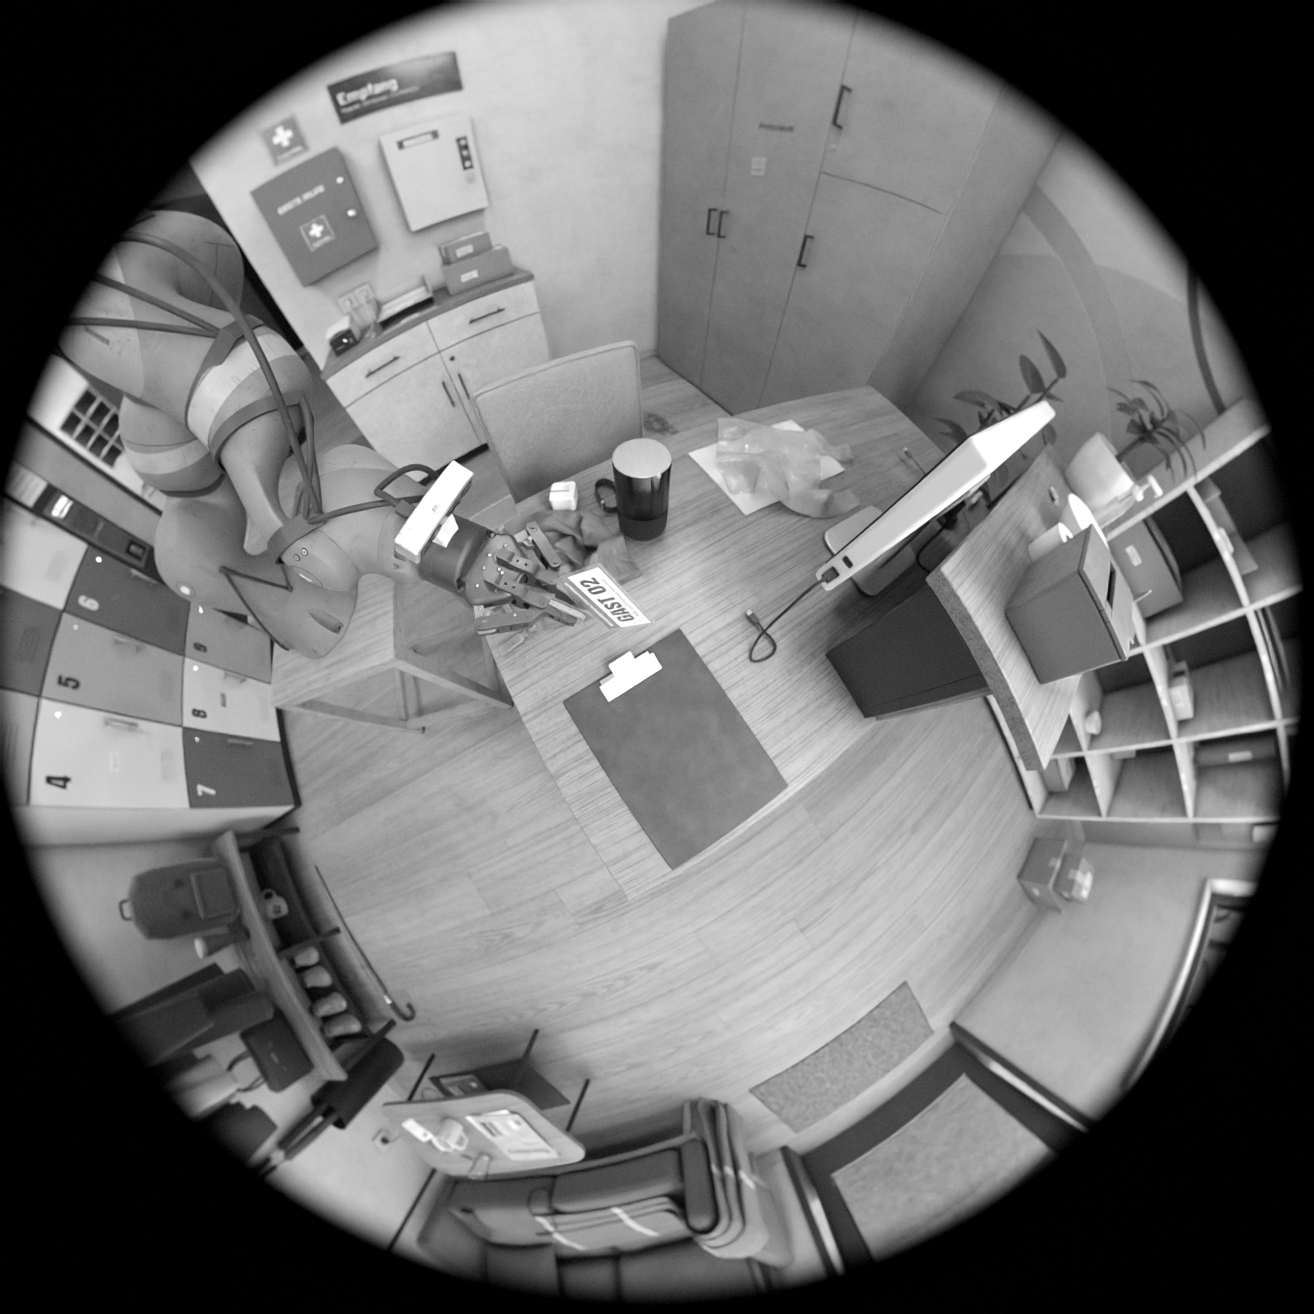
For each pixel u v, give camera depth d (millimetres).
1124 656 131
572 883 1065
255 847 838
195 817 509
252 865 781
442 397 1240
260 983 422
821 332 955
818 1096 624
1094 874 655
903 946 906
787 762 518
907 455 724
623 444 486
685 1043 811
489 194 662
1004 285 456
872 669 468
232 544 299
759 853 1102
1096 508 341
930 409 1144
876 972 876
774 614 598
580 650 575
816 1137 495
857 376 965
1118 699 645
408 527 225
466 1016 813
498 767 1197
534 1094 589
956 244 374
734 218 795
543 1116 424
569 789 505
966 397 751
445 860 1065
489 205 712
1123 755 587
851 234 547
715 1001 888
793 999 869
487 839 1106
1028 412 228
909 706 417
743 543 643
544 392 671
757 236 804
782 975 917
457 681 847
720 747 524
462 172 492
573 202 853
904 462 755
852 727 533
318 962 695
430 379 1122
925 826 1092
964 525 693
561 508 653
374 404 1039
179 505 199
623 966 951
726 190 693
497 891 1038
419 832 1094
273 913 678
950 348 848
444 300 888
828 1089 635
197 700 667
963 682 307
